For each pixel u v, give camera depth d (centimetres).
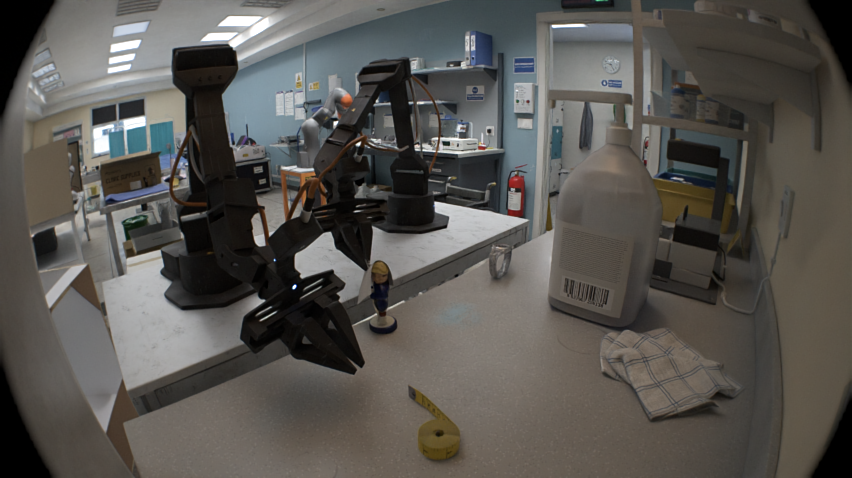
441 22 363.4
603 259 56.9
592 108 555.5
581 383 46.6
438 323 62.6
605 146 58.4
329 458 35.4
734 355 47.0
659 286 71.6
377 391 46.4
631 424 38.1
